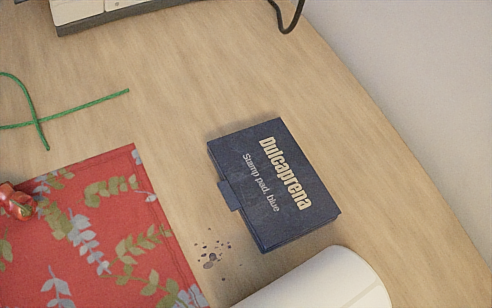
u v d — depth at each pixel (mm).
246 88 460
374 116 463
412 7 387
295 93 465
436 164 433
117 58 461
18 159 374
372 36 461
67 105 417
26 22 481
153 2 495
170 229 359
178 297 327
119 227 353
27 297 304
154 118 422
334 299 262
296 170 388
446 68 376
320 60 500
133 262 338
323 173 412
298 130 437
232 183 373
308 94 467
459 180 406
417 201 408
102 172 380
